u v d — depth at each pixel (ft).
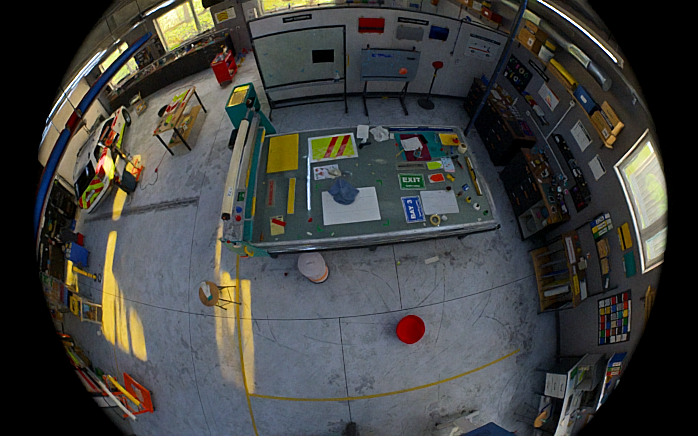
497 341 8.355
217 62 14.105
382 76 12.159
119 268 9.377
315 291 9.675
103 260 9.423
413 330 8.906
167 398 6.273
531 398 6.347
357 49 11.450
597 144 5.335
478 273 9.902
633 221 3.332
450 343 8.556
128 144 14.394
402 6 16.532
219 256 10.212
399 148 9.222
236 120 12.091
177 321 8.577
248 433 6.262
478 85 12.221
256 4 14.467
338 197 8.229
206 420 6.193
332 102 14.678
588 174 6.376
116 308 8.133
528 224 10.477
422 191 8.369
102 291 8.396
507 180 11.568
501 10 8.267
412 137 9.489
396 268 10.126
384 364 8.290
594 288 5.713
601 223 5.195
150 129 14.876
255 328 8.855
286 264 10.159
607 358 2.990
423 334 8.431
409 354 8.450
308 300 9.501
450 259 10.243
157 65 15.419
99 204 10.277
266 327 8.908
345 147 9.195
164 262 9.885
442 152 9.200
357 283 9.841
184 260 10.020
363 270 10.085
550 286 8.941
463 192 8.150
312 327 9.000
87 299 7.335
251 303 9.337
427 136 9.565
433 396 7.447
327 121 13.850
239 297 9.421
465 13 12.384
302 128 13.611
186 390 6.870
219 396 7.089
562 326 7.606
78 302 5.295
